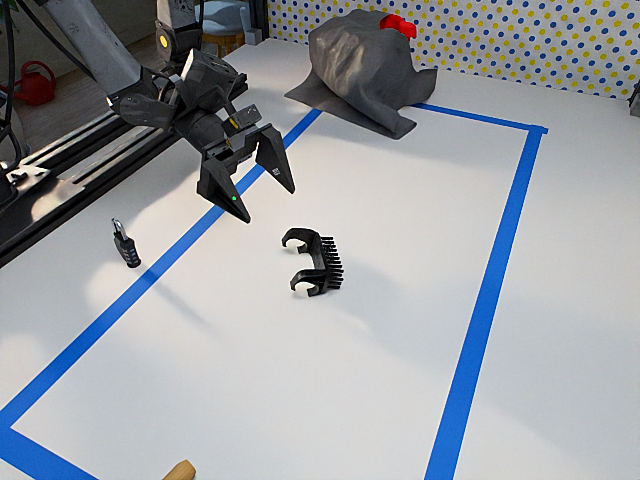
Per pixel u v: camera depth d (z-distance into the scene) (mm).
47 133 2632
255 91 1204
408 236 800
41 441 544
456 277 731
